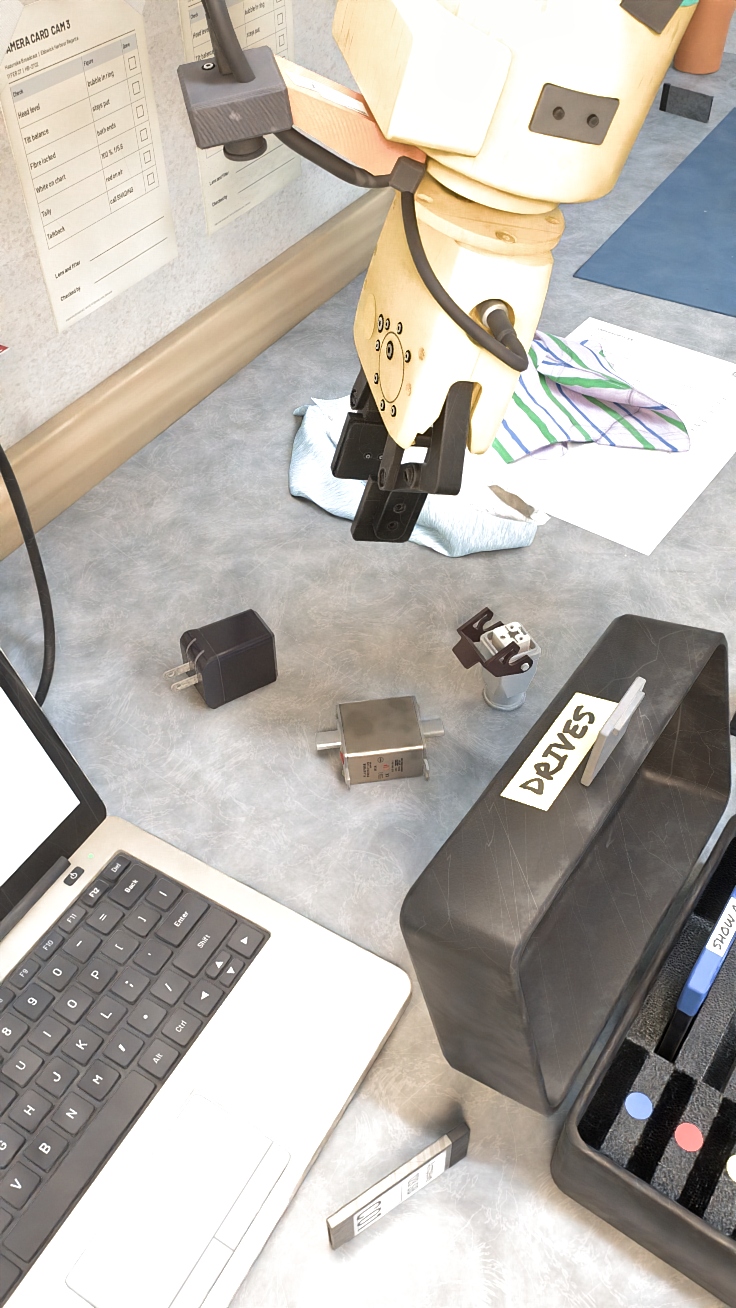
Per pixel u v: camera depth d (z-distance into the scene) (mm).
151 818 641
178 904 585
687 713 541
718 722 532
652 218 1203
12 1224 475
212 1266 461
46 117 715
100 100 751
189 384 930
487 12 352
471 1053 449
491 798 443
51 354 802
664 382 968
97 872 600
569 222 1204
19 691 571
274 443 911
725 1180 453
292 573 794
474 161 382
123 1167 489
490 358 441
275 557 807
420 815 640
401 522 528
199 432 924
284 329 1031
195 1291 454
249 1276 469
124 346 871
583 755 450
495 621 755
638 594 773
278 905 583
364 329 502
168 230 863
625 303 1073
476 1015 422
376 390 491
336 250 1061
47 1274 459
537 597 772
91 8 715
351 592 779
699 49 1514
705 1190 450
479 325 442
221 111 370
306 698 707
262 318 991
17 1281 459
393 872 613
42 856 591
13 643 746
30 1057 526
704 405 941
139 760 672
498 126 372
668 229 1183
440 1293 464
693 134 1380
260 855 622
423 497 527
